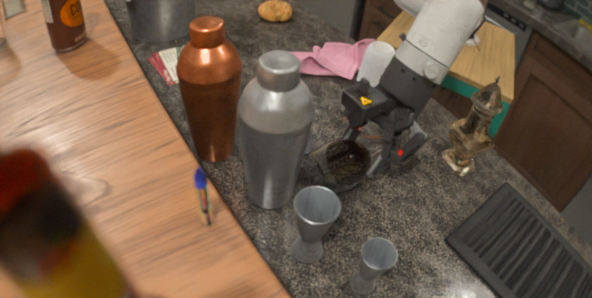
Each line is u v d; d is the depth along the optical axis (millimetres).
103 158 366
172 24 805
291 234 506
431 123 694
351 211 540
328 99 715
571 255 489
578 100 1277
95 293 80
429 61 449
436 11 428
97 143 380
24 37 549
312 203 449
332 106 701
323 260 482
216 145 553
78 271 72
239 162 588
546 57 1357
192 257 301
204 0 1003
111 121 406
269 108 396
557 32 1230
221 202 345
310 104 421
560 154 1457
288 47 838
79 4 478
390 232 519
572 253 489
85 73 470
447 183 591
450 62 458
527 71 1470
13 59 497
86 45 523
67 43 493
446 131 683
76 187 337
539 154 1569
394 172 599
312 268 473
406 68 468
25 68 478
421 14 450
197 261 299
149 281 281
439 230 525
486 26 1072
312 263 478
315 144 628
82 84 452
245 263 303
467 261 483
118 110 420
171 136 396
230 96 494
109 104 426
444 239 515
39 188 83
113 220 317
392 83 484
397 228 524
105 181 345
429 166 615
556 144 1463
